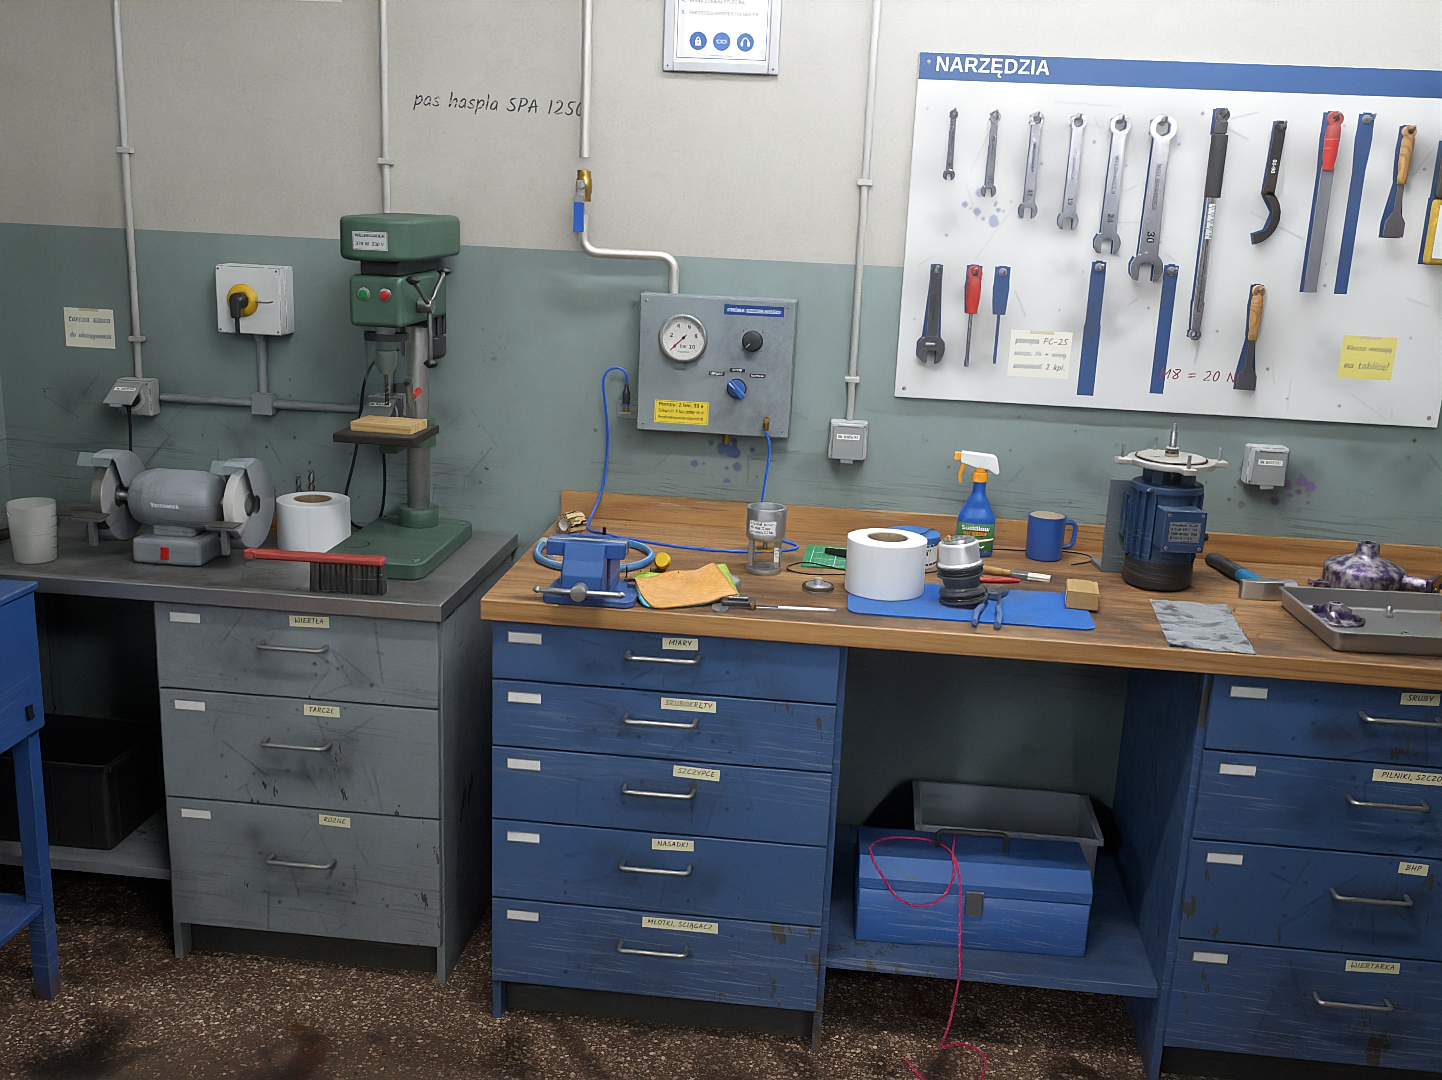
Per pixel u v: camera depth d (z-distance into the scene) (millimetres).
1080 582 2733
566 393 3191
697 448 3191
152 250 3211
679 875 2675
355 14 3034
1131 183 2940
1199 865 2598
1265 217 2929
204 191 3164
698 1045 2798
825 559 2959
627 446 3207
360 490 3301
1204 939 2642
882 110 2969
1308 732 2514
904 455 3145
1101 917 2971
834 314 3084
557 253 3115
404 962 3012
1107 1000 3019
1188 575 2840
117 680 3491
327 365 3234
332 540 3033
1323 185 2872
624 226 3085
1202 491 2804
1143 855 2923
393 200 3125
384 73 3039
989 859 2838
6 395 3336
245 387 3268
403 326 2827
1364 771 2521
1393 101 2849
